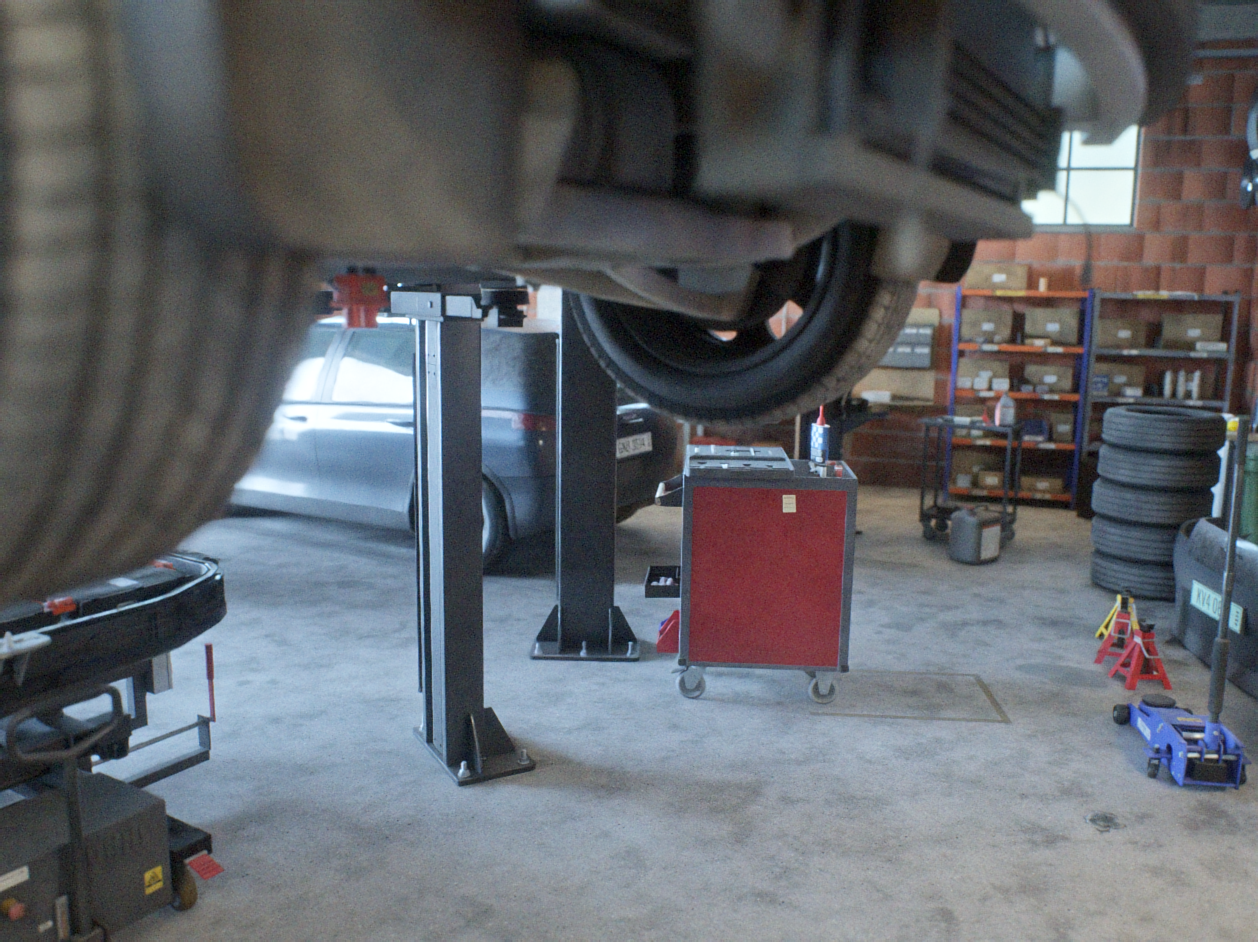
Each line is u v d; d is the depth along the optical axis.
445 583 3.681
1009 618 5.711
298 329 0.821
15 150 0.615
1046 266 8.820
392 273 2.846
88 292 0.668
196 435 0.789
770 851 3.290
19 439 0.677
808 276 2.185
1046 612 5.827
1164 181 8.457
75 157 0.630
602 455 4.950
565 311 4.840
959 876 3.156
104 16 0.638
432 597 3.842
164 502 0.820
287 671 4.762
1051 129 1.479
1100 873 3.175
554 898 3.016
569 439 4.939
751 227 1.581
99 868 2.586
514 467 6.123
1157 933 2.870
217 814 3.456
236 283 0.749
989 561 6.886
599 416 4.919
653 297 2.076
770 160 0.904
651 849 3.293
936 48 0.931
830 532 4.289
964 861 3.241
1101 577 6.263
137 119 0.607
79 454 0.716
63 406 0.683
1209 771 3.669
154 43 0.581
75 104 0.626
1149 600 6.081
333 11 0.707
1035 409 9.024
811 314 2.110
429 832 3.373
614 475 4.967
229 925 2.852
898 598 6.062
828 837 3.379
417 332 3.736
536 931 2.857
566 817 3.486
